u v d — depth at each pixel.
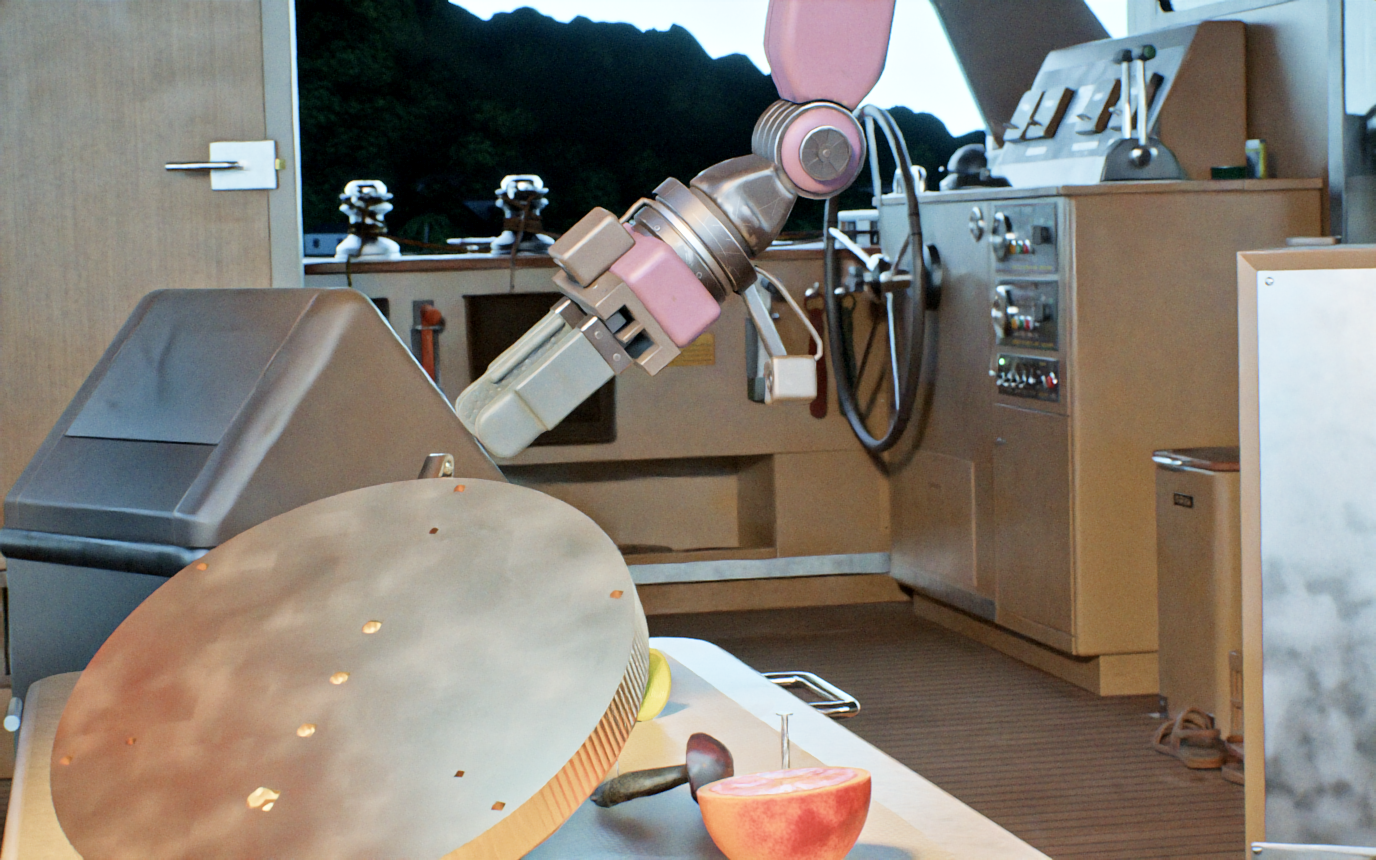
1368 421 2.849
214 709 1.175
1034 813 4.339
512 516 1.223
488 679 1.143
